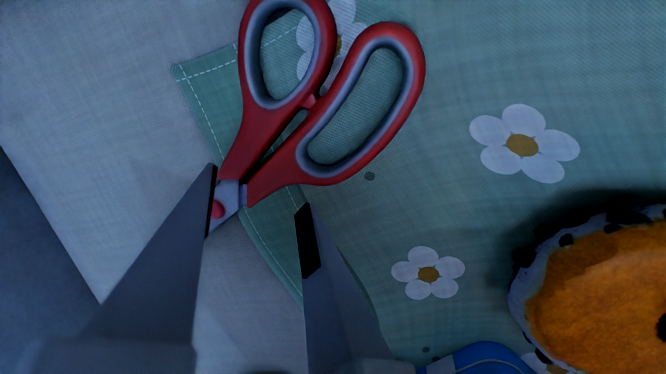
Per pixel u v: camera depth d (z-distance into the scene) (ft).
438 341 0.534
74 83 0.508
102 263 0.678
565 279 0.329
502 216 0.422
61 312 3.268
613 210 0.329
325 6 0.345
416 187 0.434
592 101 0.346
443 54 0.362
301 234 0.398
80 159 0.573
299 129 0.404
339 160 0.445
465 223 0.438
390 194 0.448
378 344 0.300
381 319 0.544
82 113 0.529
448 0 0.340
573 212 0.368
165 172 0.535
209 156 0.500
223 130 0.469
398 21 0.359
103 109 0.514
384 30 0.332
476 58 0.356
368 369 0.256
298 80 0.413
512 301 0.390
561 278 0.331
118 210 0.602
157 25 0.434
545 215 0.408
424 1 0.345
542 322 0.352
